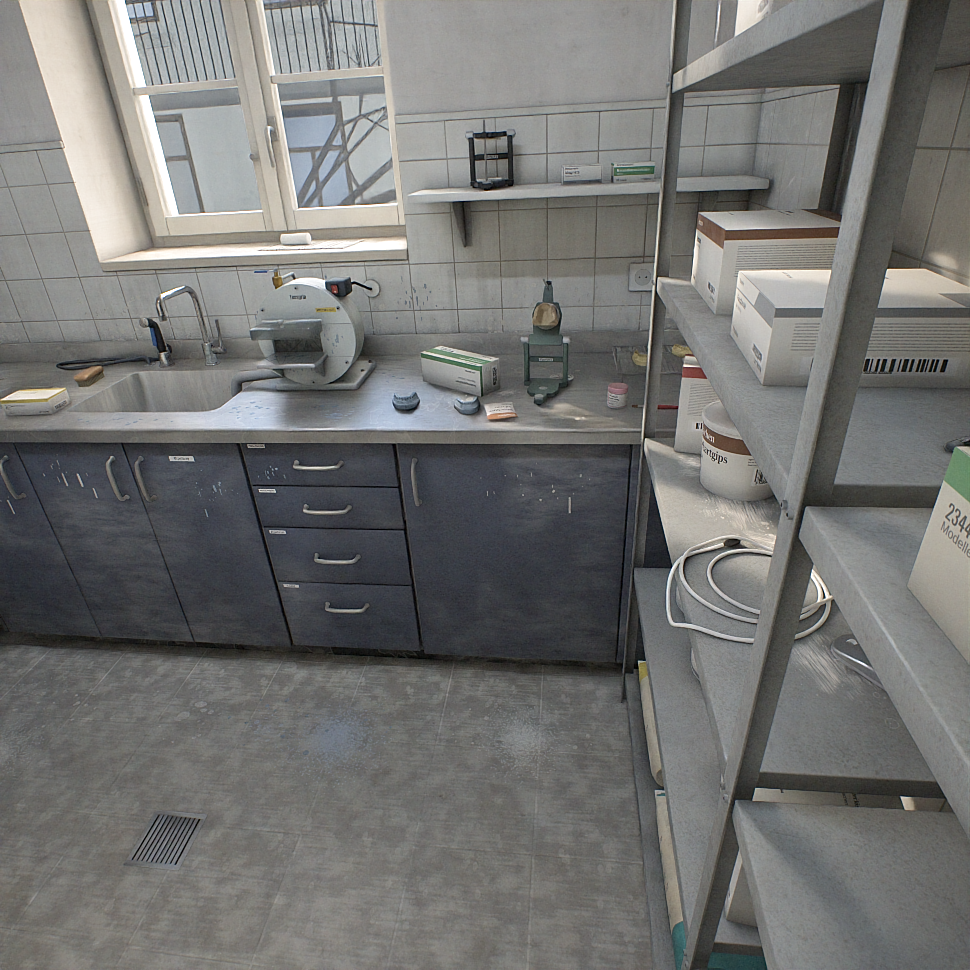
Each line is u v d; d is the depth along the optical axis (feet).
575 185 5.637
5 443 5.898
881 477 1.714
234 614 6.645
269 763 5.881
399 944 4.472
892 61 1.154
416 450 5.417
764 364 2.349
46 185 6.689
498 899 4.712
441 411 5.556
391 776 5.698
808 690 2.605
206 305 7.151
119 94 7.067
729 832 2.379
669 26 5.421
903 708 1.122
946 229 2.829
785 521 1.711
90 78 6.824
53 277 7.197
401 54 5.758
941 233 2.867
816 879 1.942
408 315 6.937
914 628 1.197
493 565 5.925
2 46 6.092
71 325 7.470
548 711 6.262
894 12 1.145
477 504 5.613
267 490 5.805
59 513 6.245
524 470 5.389
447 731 6.109
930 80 1.191
